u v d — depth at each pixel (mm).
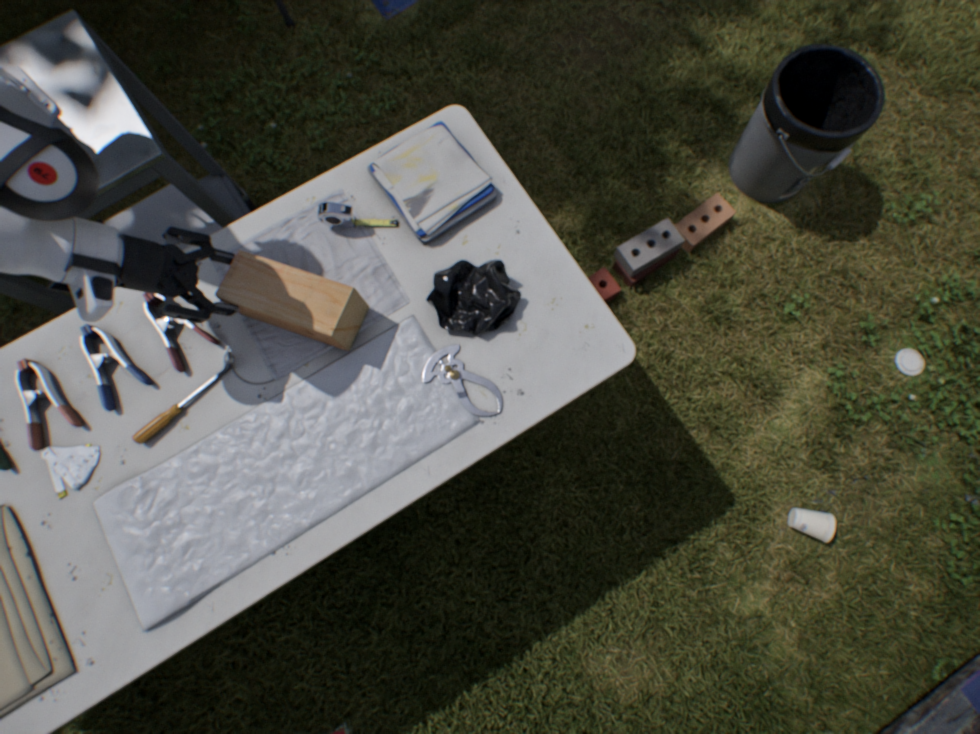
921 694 1390
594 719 1386
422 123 989
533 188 1782
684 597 1461
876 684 1406
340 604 1438
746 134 1635
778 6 1935
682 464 1535
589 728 1385
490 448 841
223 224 1219
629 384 1596
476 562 1460
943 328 1641
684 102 1846
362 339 888
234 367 880
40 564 809
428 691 1382
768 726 1349
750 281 1664
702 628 1426
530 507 1523
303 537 812
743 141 1657
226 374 877
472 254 923
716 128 1821
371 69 1879
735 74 1851
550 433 1573
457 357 878
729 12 1946
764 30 1889
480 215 941
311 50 1934
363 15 1968
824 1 1943
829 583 1465
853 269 1684
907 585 1460
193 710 1386
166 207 1427
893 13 1889
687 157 1782
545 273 912
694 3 1945
